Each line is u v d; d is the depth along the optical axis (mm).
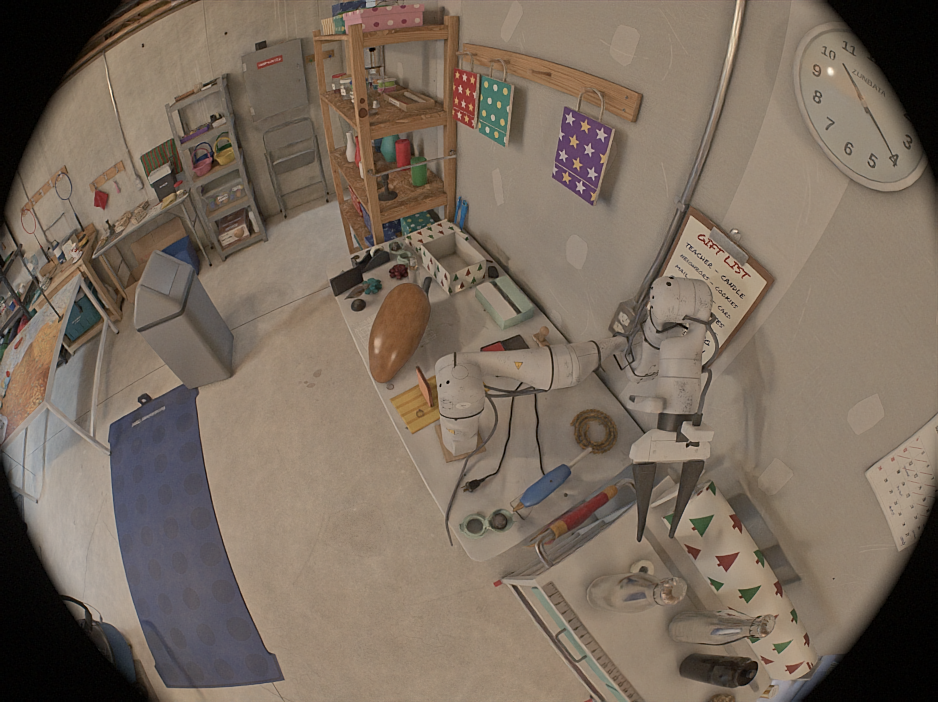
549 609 663
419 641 1119
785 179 381
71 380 1644
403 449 1689
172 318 1358
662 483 752
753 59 306
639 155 649
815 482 459
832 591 355
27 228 960
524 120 912
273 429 1693
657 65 482
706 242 579
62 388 1572
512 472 913
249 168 2450
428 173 1589
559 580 623
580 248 964
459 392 674
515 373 742
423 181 1498
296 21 1689
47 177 952
